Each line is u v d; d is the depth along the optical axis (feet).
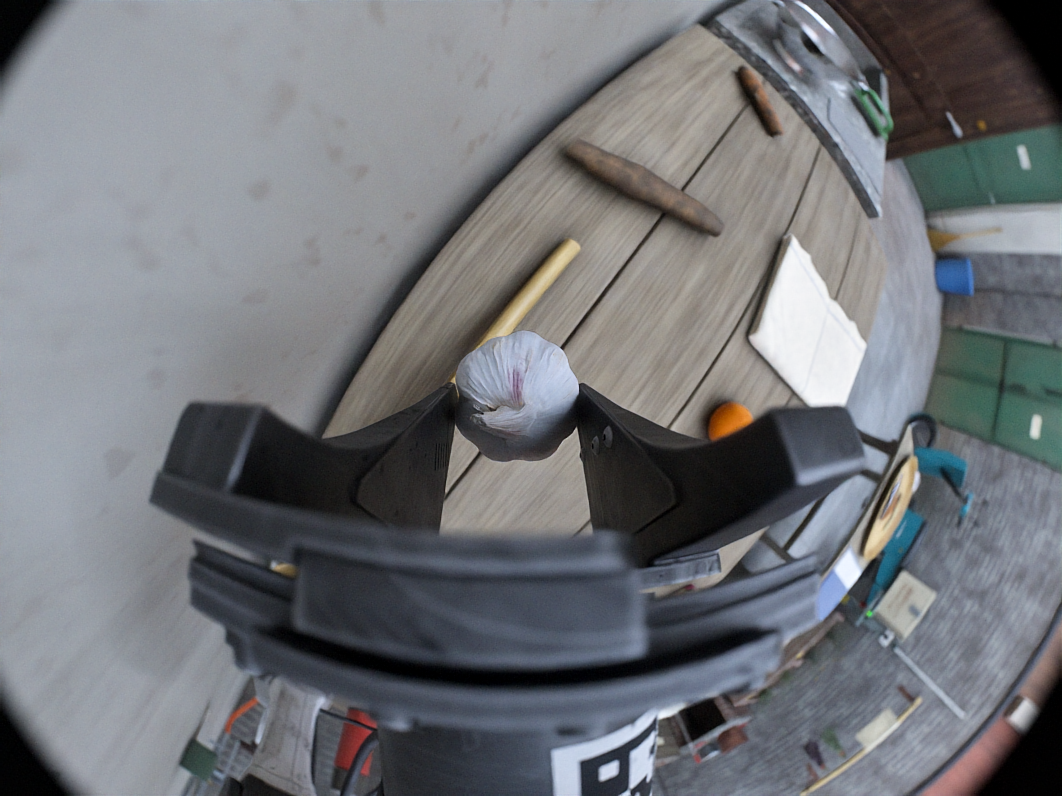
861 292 1.153
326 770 2.072
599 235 1.027
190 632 0.500
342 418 1.076
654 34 0.826
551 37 0.461
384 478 0.225
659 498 0.206
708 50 0.843
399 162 0.517
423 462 0.322
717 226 0.957
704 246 1.057
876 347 4.299
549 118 1.009
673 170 0.991
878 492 2.352
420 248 1.029
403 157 0.514
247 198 0.255
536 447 0.406
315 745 0.530
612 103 0.921
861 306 1.169
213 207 0.211
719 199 1.023
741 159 0.988
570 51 0.586
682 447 0.184
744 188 1.016
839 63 0.649
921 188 3.317
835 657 3.676
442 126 0.528
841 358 1.146
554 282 1.048
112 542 0.173
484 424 0.359
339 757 0.933
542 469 1.165
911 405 4.888
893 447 2.404
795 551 5.039
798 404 1.224
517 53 0.452
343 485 0.171
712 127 0.952
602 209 1.010
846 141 1.037
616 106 0.924
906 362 4.549
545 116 0.956
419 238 0.950
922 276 4.166
